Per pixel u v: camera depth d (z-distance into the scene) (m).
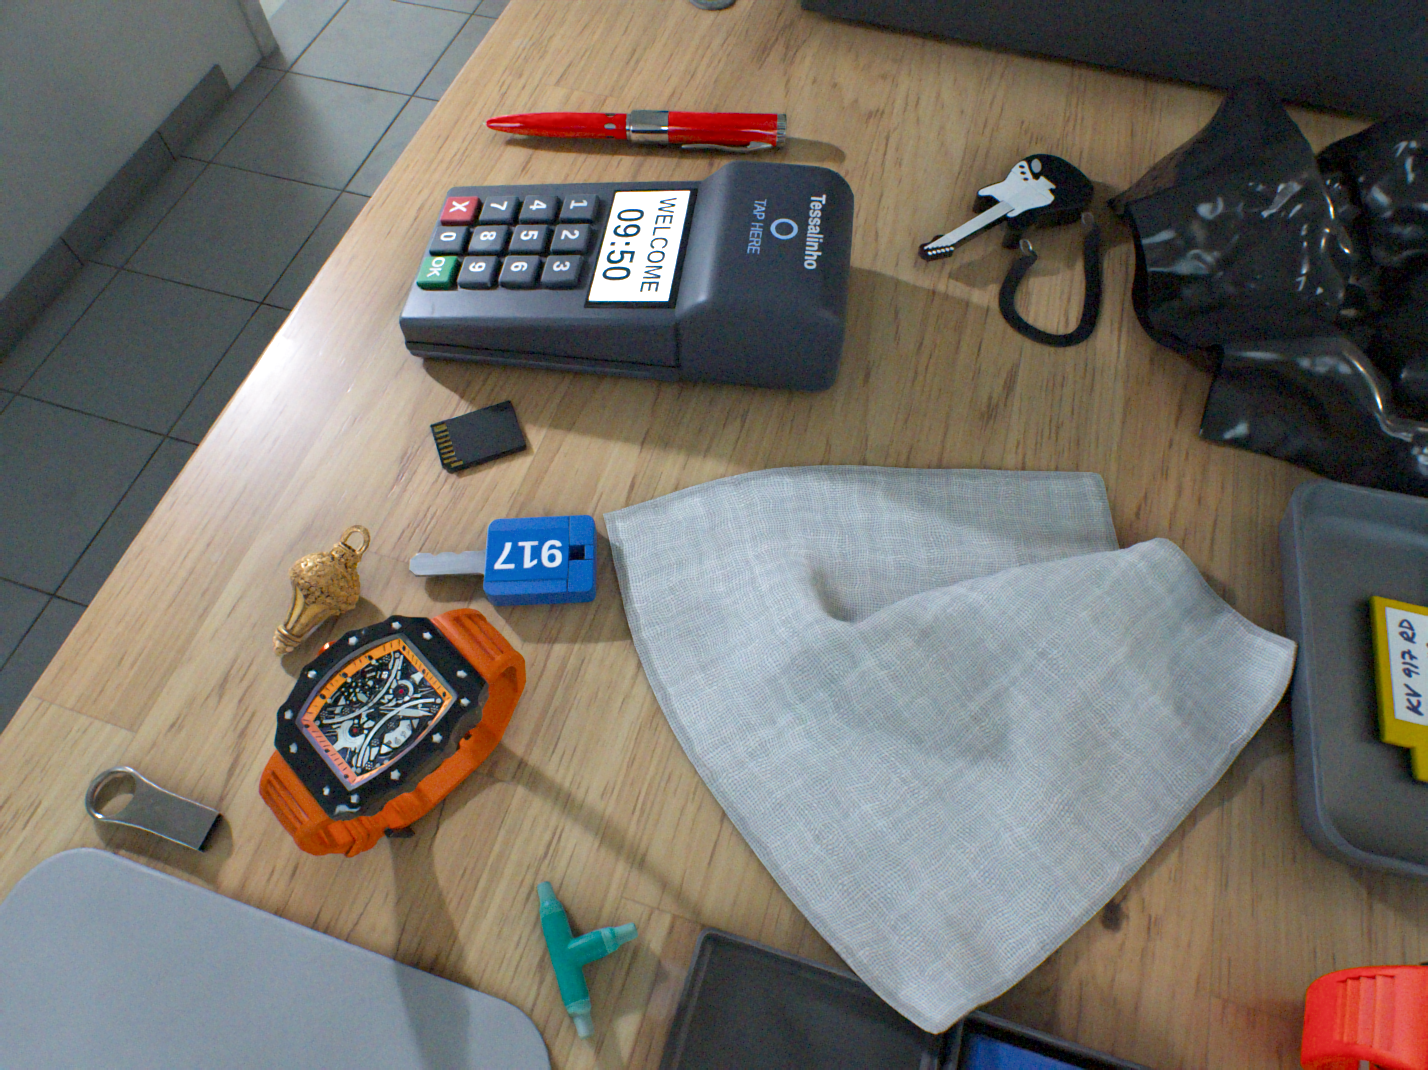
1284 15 0.420
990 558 0.333
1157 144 0.444
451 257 0.371
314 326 0.392
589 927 0.275
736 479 0.351
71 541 1.439
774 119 0.432
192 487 0.353
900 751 0.298
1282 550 0.326
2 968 0.268
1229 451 0.356
